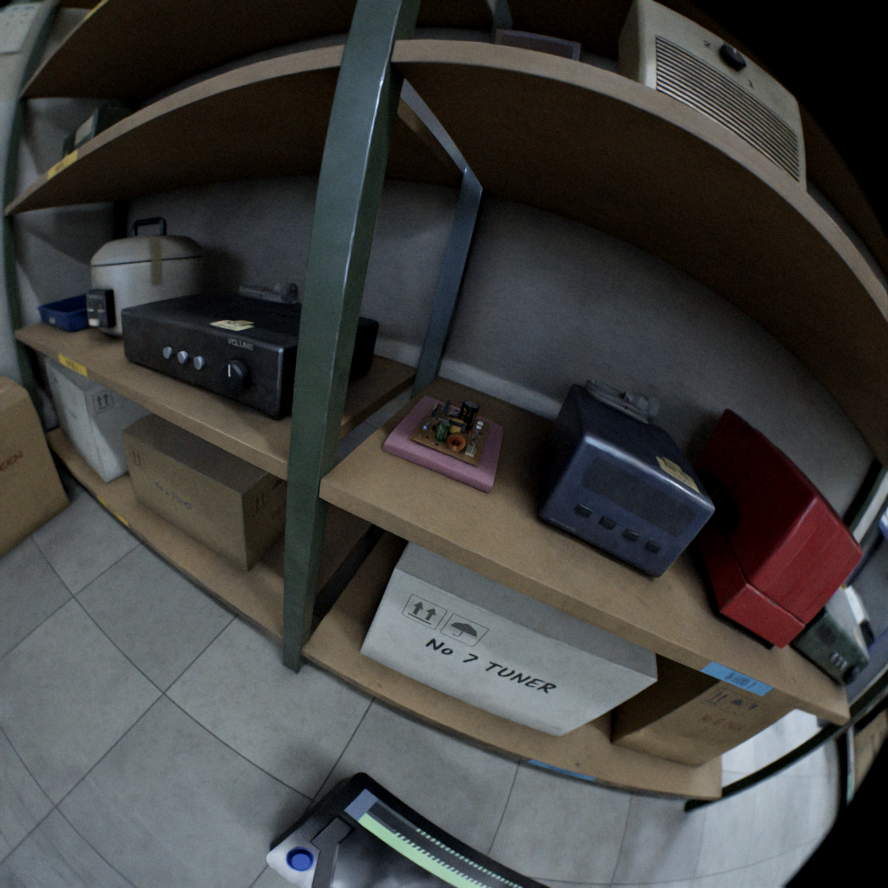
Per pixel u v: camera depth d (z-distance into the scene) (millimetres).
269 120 232
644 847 280
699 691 288
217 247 694
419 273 544
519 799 433
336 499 321
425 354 582
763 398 313
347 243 197
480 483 340
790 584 158
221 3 159
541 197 328
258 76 141
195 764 433
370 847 269
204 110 190
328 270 213
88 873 203
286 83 150
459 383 605
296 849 258
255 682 580
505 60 86
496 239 453
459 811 422
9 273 529
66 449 821
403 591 417
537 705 419
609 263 383
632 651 332
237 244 668
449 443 364
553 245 414
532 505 340
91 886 184
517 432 481
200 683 553
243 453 353
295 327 396
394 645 489
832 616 126
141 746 428
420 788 457
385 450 372
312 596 465
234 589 605
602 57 158
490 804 430
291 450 314
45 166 443
